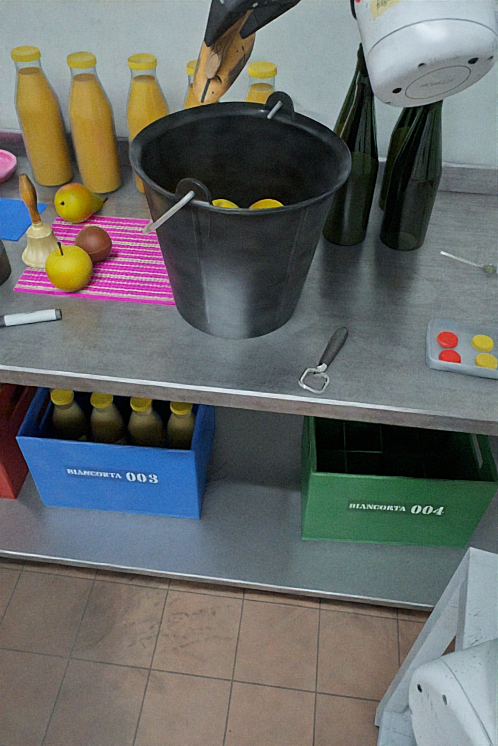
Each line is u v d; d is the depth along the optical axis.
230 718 1.406
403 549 1.490
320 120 1.251
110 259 1.112
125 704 1.422
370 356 0.956
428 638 1.003
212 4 0.644
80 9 1.156
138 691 1.442
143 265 1.101
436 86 0.490
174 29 1.161
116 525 1.520
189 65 1.089
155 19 1.152
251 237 0.798
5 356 0.941
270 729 1.392
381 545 1.496
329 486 1.327
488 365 0.932
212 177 1.010
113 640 1.521
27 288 1.050
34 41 1.208
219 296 0.895
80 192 1.139
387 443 1.681
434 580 1.437
